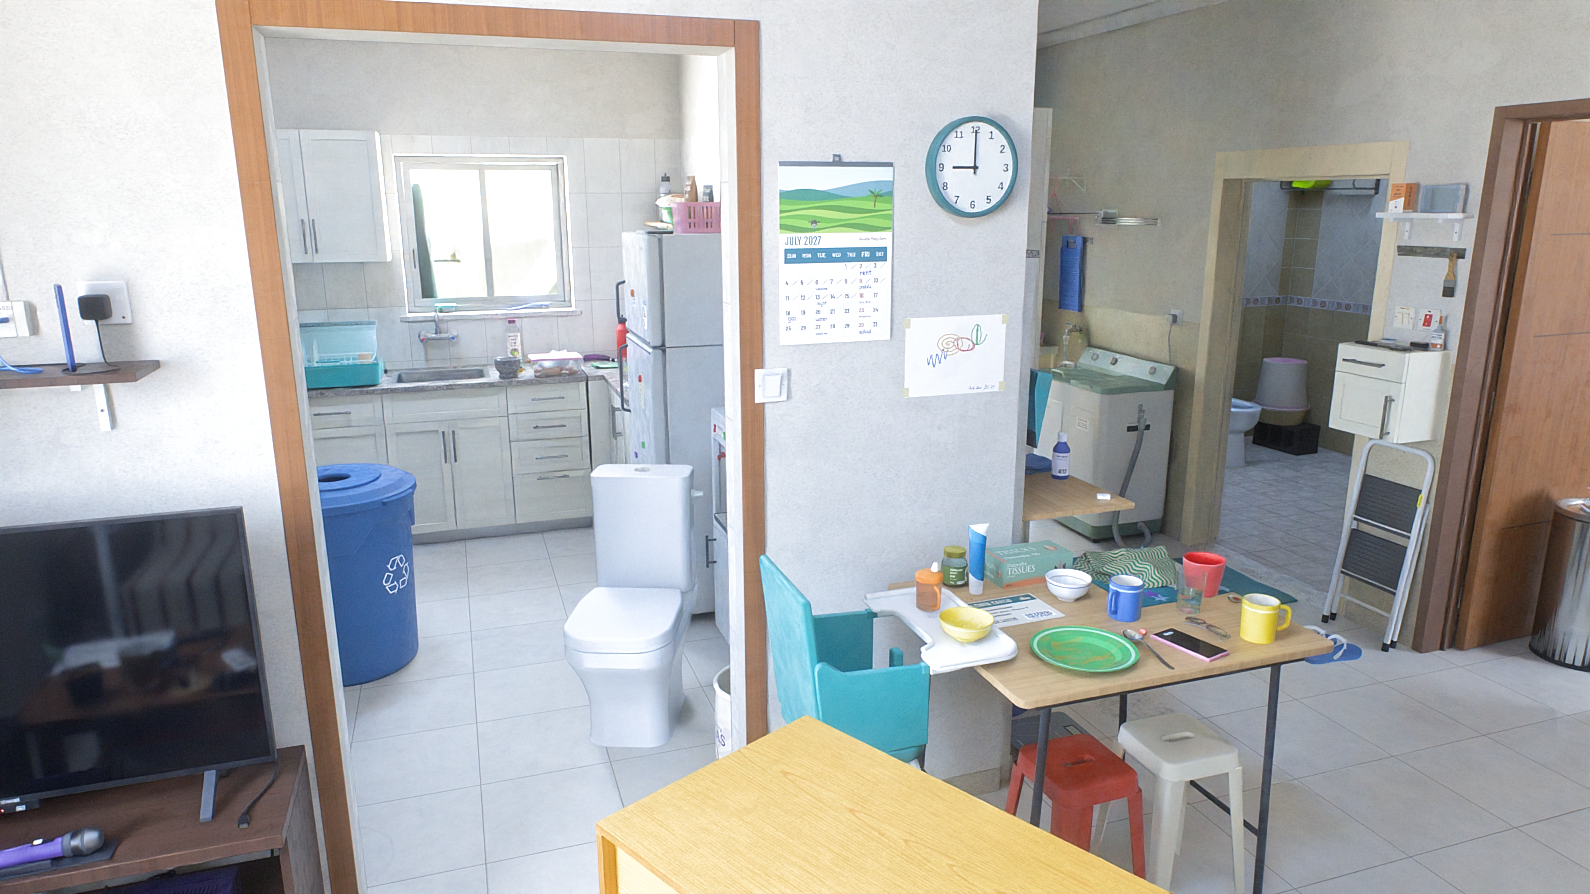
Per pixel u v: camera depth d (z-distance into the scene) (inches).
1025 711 138.46
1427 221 149.26
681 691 141.78
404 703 141.69
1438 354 146.12
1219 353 195.82
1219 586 105.41
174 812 80.06
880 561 107.92
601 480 136.35
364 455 197.89
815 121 94.89
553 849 109.63
